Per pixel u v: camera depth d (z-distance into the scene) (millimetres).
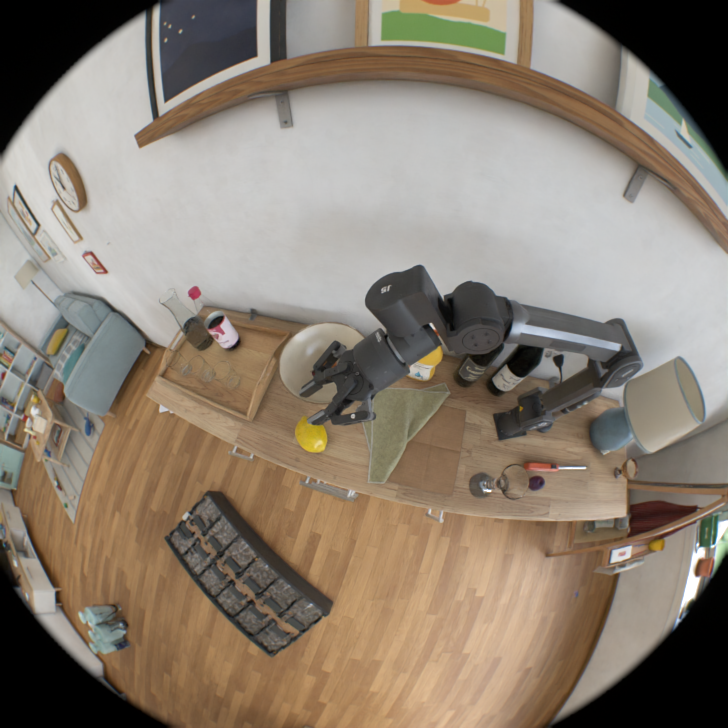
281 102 221
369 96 207
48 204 364
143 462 1256
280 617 726
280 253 544
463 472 528
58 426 1161
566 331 217
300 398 546
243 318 820
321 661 630
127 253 669
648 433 283
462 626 722
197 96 149
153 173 347
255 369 697
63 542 669
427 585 903
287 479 1258
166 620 629
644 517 574
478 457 544
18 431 957
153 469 1237
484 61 87
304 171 344
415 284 223
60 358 1230
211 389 664
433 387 652
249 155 321
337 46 135
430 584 905
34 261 1076
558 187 226
